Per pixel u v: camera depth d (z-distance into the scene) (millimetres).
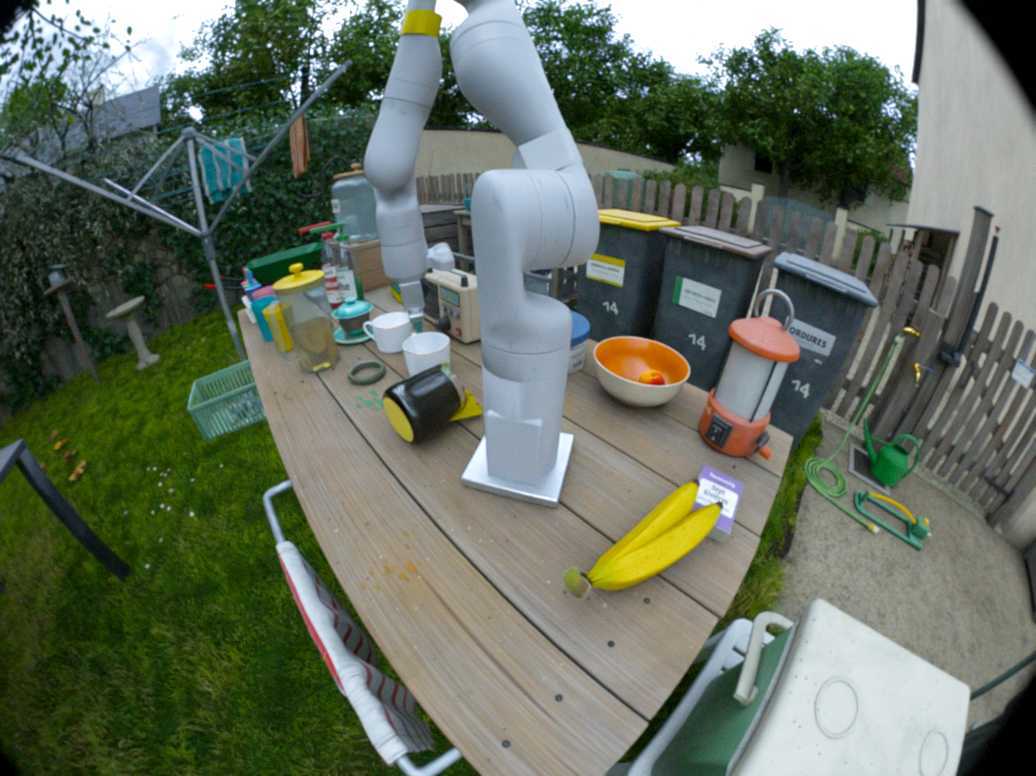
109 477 1274
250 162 3068
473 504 410
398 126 368
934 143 1925
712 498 367
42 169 462
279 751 536
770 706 222
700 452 463
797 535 1051
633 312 1864
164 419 1735
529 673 247
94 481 1232
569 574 266
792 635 302
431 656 261
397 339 714
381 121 363
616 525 375
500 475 420
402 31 293
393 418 483
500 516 395
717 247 1251
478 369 665
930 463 1034
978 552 553
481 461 447
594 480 434
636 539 314
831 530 1025
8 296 1180
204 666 680
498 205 245
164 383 2151
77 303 2154
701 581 303
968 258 599
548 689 234
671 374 577
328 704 668
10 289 1302
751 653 349
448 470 456
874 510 1035
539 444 373
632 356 626
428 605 304
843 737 138
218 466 1461
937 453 986
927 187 2574
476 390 608
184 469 1427
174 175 2447
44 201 1187
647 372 556
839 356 1035
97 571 828
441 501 414
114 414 1797
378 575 329
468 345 748
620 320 1924
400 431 489
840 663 215
